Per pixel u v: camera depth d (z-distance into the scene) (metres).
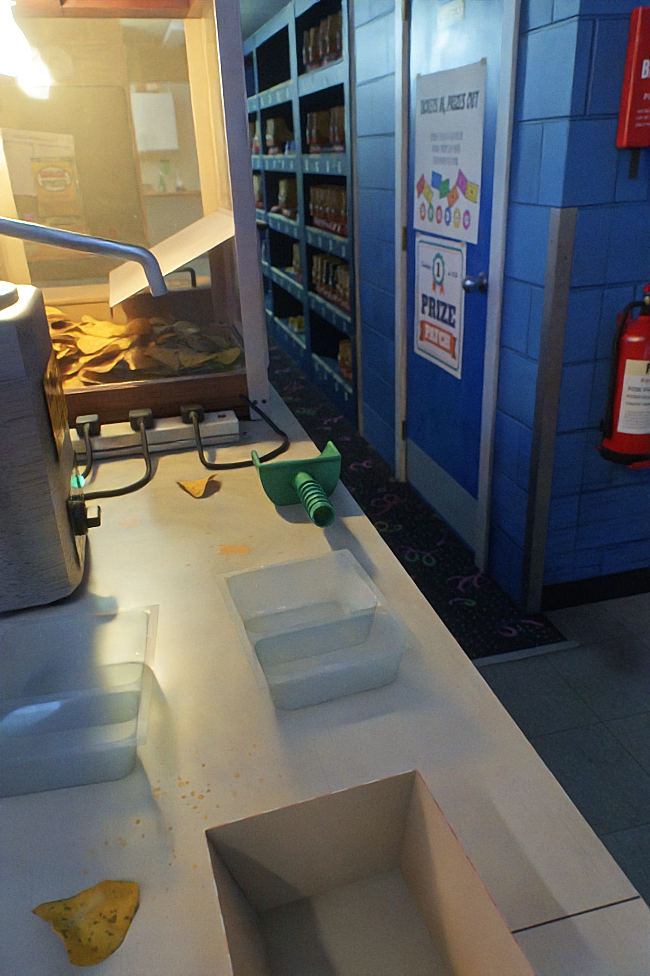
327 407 4.457
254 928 0.400
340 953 0.395
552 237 1.968
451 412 2.781
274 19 4.591
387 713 0.558
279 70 5.334
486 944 0.364
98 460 1.054
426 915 0.408
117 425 1.082
